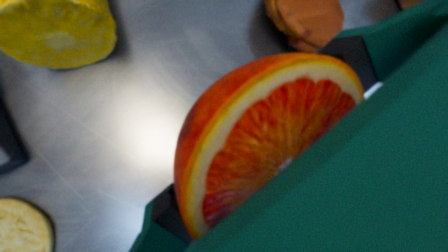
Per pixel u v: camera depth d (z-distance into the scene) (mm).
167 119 202
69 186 184
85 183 186
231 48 219
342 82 57
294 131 56
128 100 198
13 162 164
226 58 217
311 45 204
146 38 206
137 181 193
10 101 182
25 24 128
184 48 211
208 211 55
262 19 227
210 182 50
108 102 195
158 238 67
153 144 198
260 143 52
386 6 257
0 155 154
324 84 53
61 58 172
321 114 59
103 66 197
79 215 183
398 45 56
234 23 222
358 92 63
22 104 183
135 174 194
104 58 194
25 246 165
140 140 197
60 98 189
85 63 192
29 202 178
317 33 198
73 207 183
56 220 180
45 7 123
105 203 187
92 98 193
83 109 191
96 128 192
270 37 227
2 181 175
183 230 73
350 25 245
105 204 187
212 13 219
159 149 199
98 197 187
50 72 189
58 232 179
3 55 184
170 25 211
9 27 126
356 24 247
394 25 53
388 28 54
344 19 244
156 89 203
